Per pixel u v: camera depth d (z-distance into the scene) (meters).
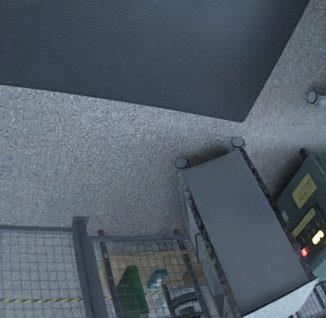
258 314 1.337
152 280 2.232
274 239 1.483
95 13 1.182
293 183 2.228
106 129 1.570
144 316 1.909
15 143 1.438
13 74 1.219
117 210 1.989
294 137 2.099
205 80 1.565
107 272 1.871
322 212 1.968
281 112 1.896
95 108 1.472
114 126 1.574
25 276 2.156
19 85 1.261
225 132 1.851
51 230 1.799
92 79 1.367
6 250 1.907
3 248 1.885
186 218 2.067
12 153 1.467
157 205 2.082
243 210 1.602
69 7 1.131
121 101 1.490
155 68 1.435
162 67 1.443
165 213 2.166
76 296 2.559
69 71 1.305
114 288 1.811
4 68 1.187
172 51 1.405
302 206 2.138
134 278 2.023
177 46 1.396
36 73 1.256
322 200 1.993
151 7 1.241
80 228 1.885
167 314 3.455
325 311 2.271
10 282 2.152
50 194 1.722
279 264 1.403
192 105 1.641
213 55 1.484
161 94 1.538
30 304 2.443
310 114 2.001
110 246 2.218
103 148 1.640
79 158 1.630
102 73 1.364
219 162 1.803
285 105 1.868
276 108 1.859
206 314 1.924
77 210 1.874
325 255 1.922
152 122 1.635
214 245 1.511
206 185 1.722
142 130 1.648
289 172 2.356
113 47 1.303
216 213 1.614
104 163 1.707
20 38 1.136
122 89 1.450
